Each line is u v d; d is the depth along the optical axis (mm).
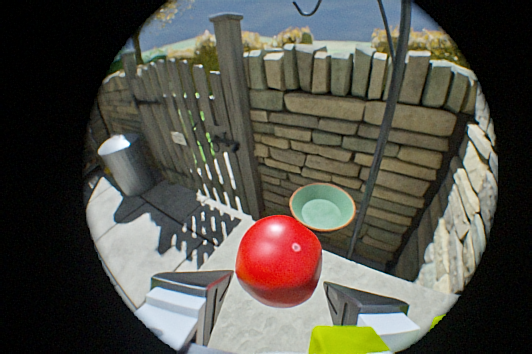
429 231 614
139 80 1112
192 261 1100
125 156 1415
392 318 69
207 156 1171
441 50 2683
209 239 1243
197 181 1427
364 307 73
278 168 1054
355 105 672
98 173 1990
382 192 794
